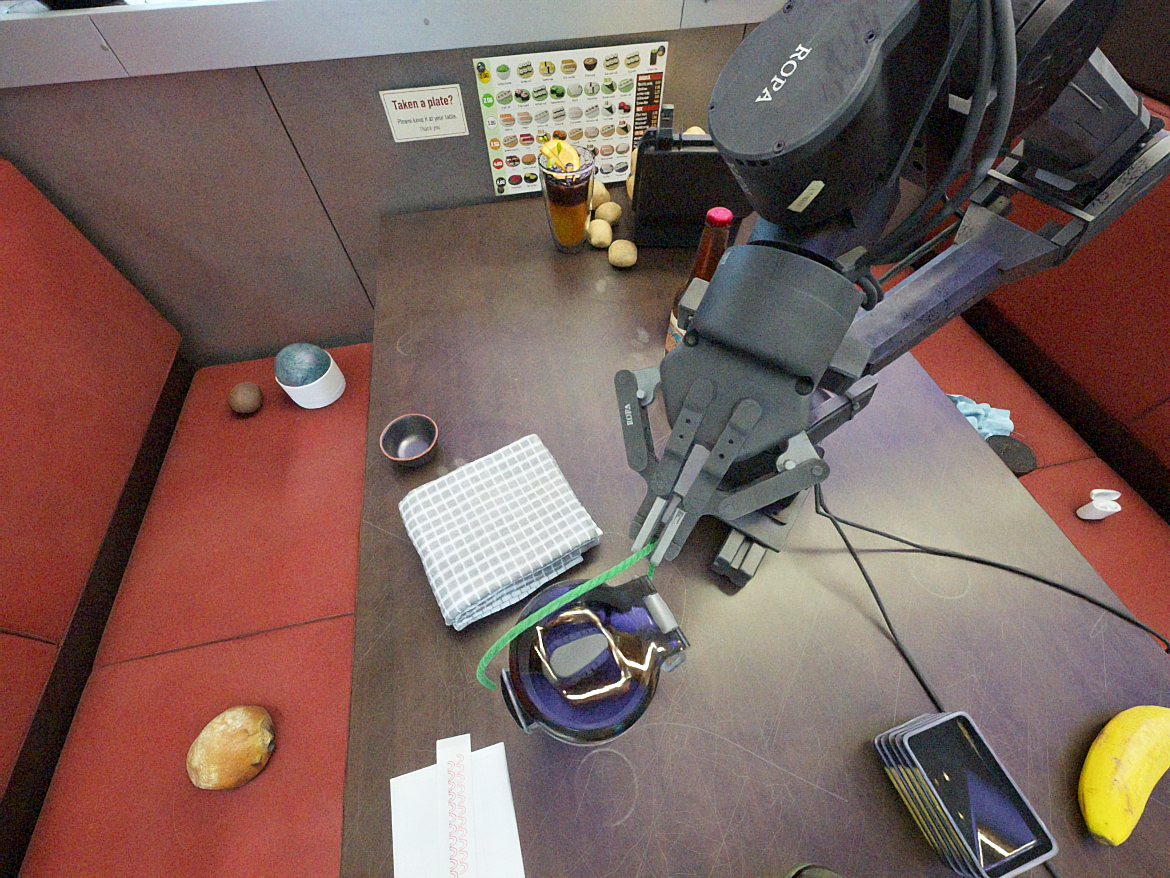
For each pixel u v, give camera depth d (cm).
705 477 25.0
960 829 33.9
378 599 49.0
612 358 68.2
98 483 74.7
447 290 77.5
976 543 51.6
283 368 91.7
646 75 80.5
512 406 63.4
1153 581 76.8
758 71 17.2
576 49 76.6
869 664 44.9
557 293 76.7
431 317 73.8
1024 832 33.8
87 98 69.2
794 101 16.2
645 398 26.6
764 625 47.0
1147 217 76.0
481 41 72.3
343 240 94.3
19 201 70.6
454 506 47.6
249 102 73.4
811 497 55.1
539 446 50.7
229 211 85.6
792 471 23.5
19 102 68.0
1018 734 41.6
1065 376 96.6
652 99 83.7
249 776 61.8
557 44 75.6
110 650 73.2
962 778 35.6
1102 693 43.3
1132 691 43.4
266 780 63.3
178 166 78.3
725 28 78.5
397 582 50.0
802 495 50.0
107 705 68.6
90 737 66.5
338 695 69.2
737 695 43.6
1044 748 41.0
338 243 94.6
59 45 63.4
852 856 37.1
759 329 21.3
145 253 88.5
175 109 72.3
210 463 92.2
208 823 60.8
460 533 45.7
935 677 44.2
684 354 25.1
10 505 61.7
